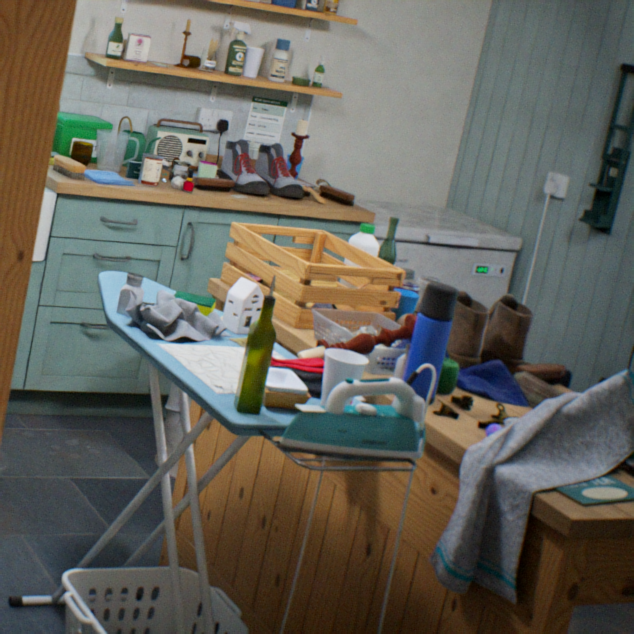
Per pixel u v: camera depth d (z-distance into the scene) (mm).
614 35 5281
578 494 2601
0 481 4399
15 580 3759
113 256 4931
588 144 5358
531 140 5661
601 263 5241
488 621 2689
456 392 3150
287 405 2751
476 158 5975
